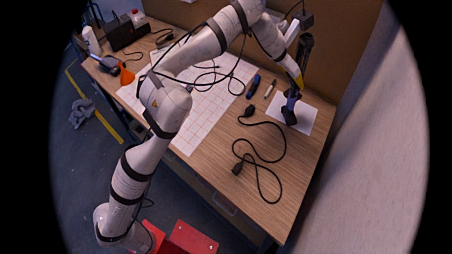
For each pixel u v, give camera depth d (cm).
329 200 56.3
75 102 208.1
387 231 20.5
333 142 99.9
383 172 28.6
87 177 166.5
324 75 84.3
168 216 149.6
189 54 38.8
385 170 28.1
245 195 66.9
